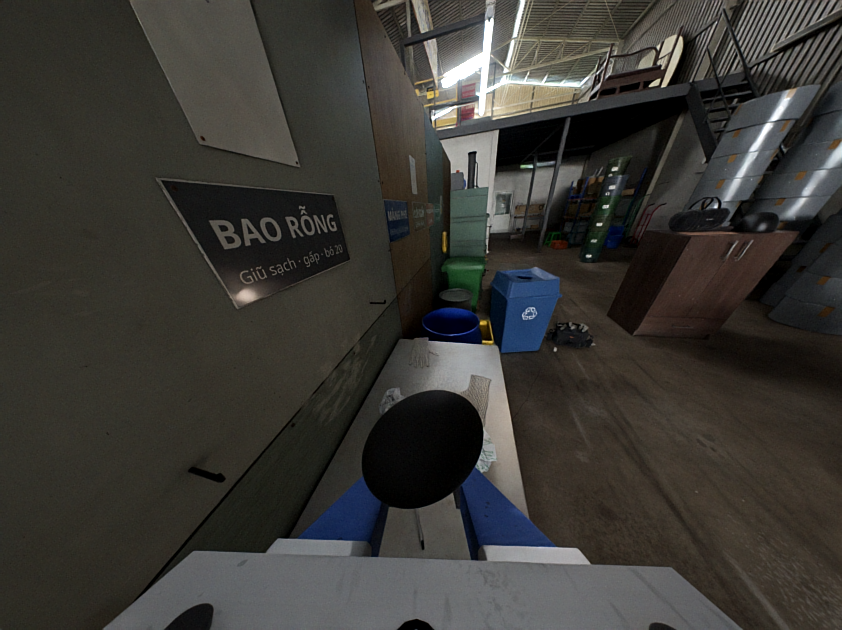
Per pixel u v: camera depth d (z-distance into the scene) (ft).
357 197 2.356
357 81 2.239
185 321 0.970
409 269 4.540
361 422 2.417
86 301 0.716
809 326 6.976
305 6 1.535
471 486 0.274
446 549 1.458
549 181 33.238
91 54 0.701
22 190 0.605
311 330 1.762
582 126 18.309
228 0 1.065
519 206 35.879
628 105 14.641
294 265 1.544
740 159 7.839
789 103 6.843
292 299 1.555
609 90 15.520
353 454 2.097
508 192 35.549
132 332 0.818
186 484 1.004
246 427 1.270
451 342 3.726
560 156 16.961
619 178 13.388
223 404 1.142
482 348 3.492
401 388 2.838
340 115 1.991
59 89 0.651
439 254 8.831
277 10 1.328
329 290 1.964
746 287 5.982
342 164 2.059
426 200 5.843
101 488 0.765
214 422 1.105
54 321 0.662
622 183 13.494
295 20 1.459
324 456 2.016
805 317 7.001
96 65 0.711
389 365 3.293
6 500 0.605
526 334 6.783
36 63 0.615
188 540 1.025
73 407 0.702
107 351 0.763
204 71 0.987
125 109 0.775
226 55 1.069
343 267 2.163
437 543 1.488
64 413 0.687
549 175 32.855
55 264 0.659
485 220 9.605
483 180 19.017
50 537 0.674
